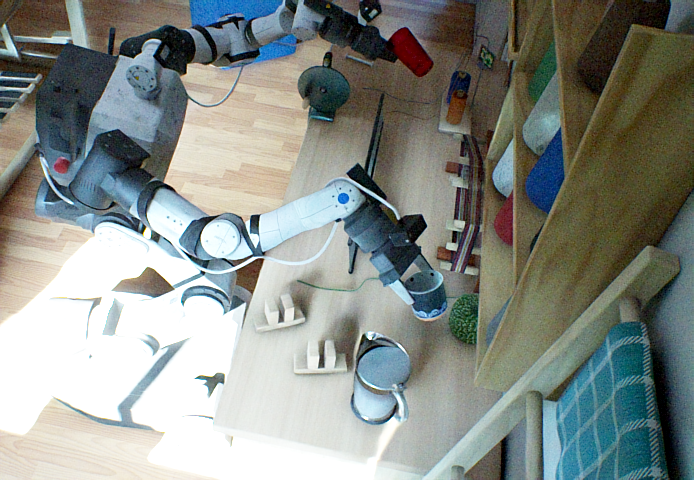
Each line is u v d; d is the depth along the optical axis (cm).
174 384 227.6
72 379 225.4
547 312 108.3
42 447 226.9
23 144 312.2
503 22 375.8
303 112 353.2
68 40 378.0
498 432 120.4
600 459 85.9
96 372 227.9
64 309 220.7
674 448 78.5
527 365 119.1
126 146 144.9
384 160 213.4
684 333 81.7
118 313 235.9
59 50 371.3
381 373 144.8
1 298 264.0
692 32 95.6
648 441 75.9
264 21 187.6
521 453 142.5
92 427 233.1
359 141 218.3
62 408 236.7
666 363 84.9
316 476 163.4
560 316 108.4
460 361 167.9
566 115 97.5
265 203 308.9
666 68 75.6
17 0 288.0
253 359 163.5
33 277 271.8
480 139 210.8
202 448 225.5
